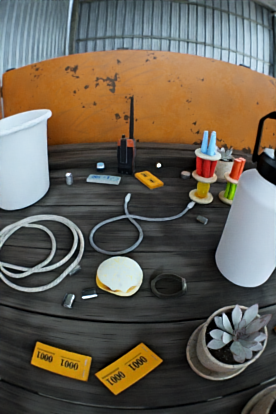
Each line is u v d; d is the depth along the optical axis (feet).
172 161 2.844
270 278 1.464
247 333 0.824
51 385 0.797
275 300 1.291
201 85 2.948
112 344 1.090
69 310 1.250
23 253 1.597
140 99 3.121
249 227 1.188
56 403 0.700
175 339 1.128
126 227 1.918
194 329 1.179
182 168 2.891
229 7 8.112
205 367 0.942
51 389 0.774
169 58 2.662
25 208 2.085
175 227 1.939
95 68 2.731
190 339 1.040
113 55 2.605
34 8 4.614
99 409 0.721
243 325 0.859
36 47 6.721
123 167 2.606
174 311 1.289
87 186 2.442
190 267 1.584
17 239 1.718
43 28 6.419
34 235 1.777
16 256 1.562
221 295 1.377
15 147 1.627
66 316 1.214
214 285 1.448
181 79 2.897
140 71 2.812
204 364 0.856
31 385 0.758
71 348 1.034
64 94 2.963
